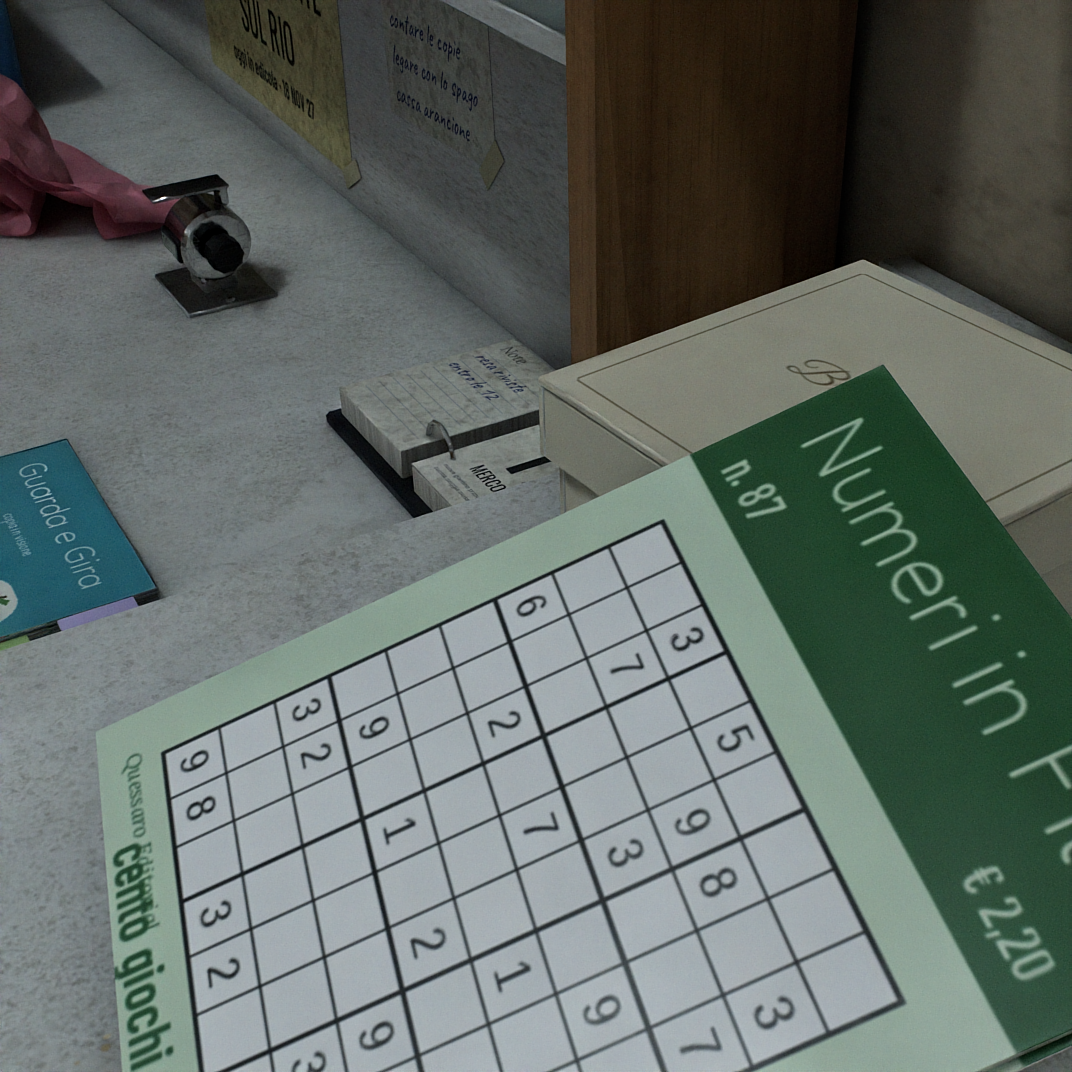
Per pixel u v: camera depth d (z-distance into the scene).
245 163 1.201
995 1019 0.295
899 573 0.371
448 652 0.404
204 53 1.336
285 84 1.175
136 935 0.378
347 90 1.067
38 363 0.935
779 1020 0.309
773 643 0.370
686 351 0.481
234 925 0.370
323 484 0.814
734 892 0.331
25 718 0.481
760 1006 0.313
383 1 0.967
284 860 0.378
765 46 0.588
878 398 0.410
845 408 0.412
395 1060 0.333
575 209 0.603
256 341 0.951
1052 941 0.301
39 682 0.495
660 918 0.333
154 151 1.228
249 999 0.355
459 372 0.859
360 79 1.040
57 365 0.932
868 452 0.399
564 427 0.468
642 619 0.389
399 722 0.394
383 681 0.405
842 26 0.602
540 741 0.375
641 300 0.620
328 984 0.351
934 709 0.343
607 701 0.376
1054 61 0.535
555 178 0.837
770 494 0.401
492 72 0.865
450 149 0.946
